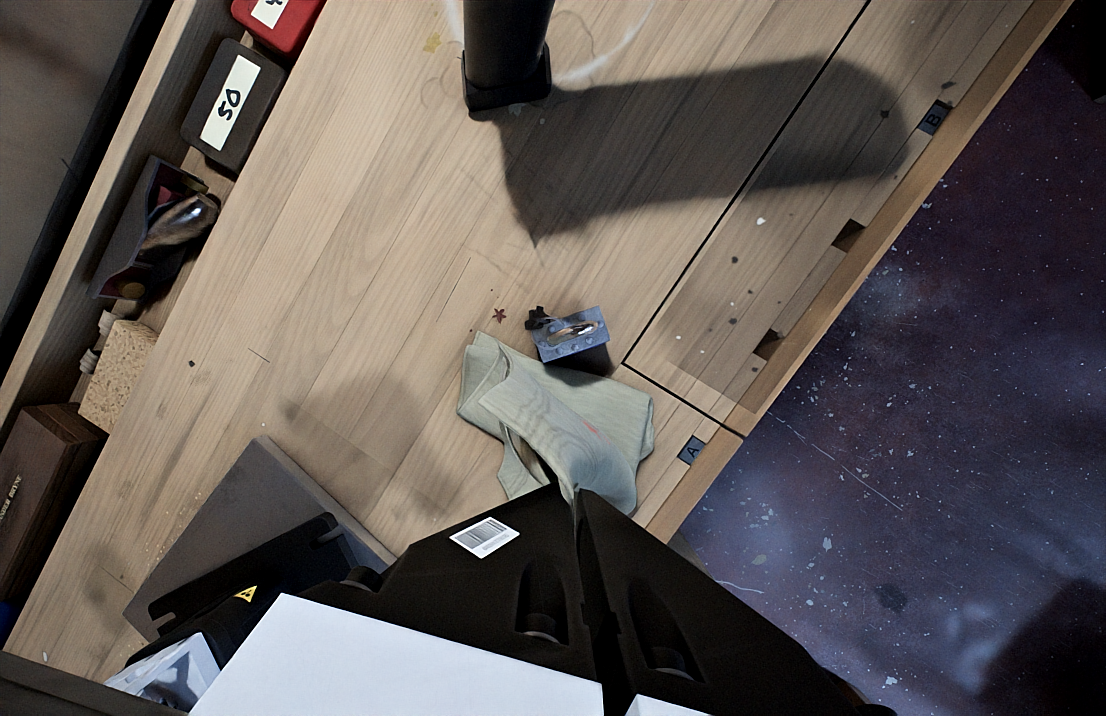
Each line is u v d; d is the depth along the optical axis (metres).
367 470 0.320
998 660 0.954
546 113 0.285
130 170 0.354
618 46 0.275
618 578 0.065
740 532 1.036
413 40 0.298
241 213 0.328
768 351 0.276
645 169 0.276
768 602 1.032
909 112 0.249
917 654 0.982
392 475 0.317
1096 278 0.889
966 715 0.970
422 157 0.301
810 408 0.995
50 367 0.389
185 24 0.330
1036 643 0.940
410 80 0.300
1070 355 0.903
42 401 0.401
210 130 0.346
